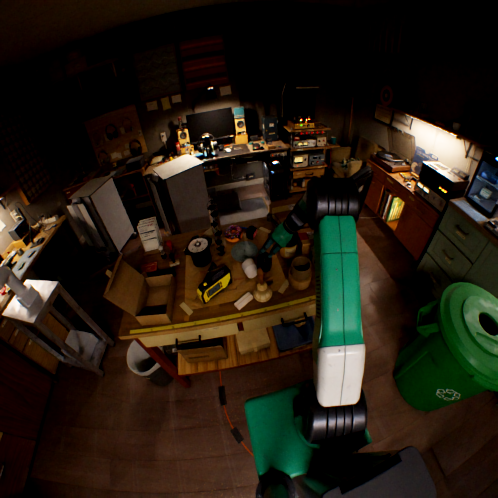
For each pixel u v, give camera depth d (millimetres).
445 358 746
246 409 458
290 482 322
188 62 2166
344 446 361
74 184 2455
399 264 1964
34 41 1160
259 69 2358
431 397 874
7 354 935
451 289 898
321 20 2058
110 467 942
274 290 897
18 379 963
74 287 2043
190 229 2315
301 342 1271
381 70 2095
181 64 2207
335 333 329
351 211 362
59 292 1126
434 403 877
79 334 1435
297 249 1060
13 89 1450
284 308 831
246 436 1118
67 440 1021
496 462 635
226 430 1153
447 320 781
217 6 1848
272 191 2915
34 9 777
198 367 1215
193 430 1157
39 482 780
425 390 903
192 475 952
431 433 896
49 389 1210
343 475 227
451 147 1488
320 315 356
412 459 203
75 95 2071
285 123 2762
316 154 2750
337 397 310
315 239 409
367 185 1397
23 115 1597
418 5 1255
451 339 719
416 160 1884
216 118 2497
